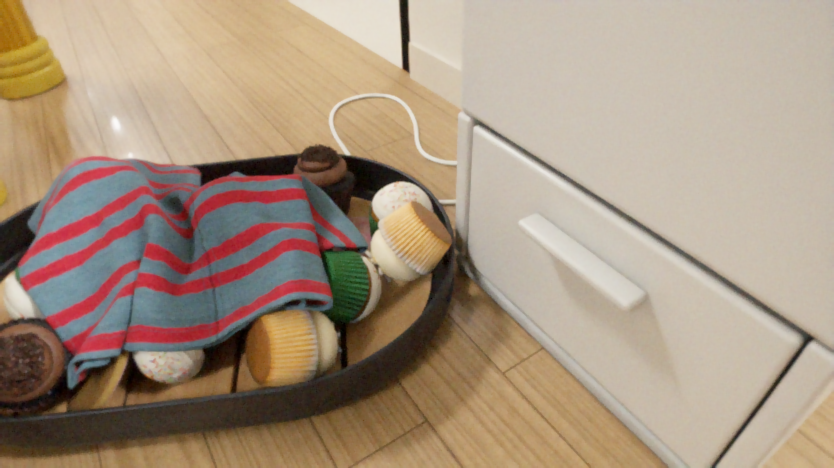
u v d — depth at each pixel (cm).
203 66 95.3
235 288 39.7
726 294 26.8
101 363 35.6
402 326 44.7
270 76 90.4
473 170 43.0
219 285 39.8
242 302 38.8
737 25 21.1
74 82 92.7
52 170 69.6
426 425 39.7
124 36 110.8
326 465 37.5
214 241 41.3
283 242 39.9
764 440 27.8
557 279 38.8
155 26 114.8
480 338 45.9
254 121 77.9
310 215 43.7
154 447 38.7
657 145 26.9
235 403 35.5
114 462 37.8
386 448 38.4
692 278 28.2
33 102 87.0
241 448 38.6
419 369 43.6
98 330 35.7
